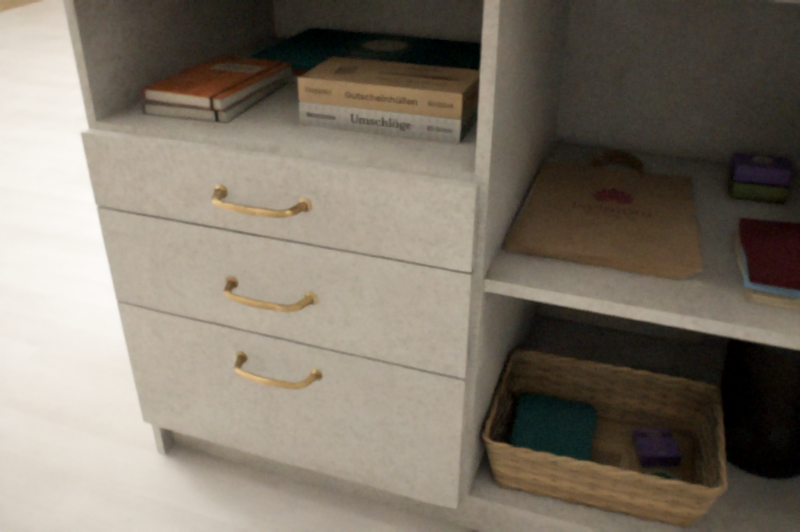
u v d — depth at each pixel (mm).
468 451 1134
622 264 995
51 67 3748
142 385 1298
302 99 1043
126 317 1228
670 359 1483
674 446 1227
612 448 1260
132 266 1166
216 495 1319
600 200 1142
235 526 1260
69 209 2320
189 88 1095
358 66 1077
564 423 1264
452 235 943
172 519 1272
